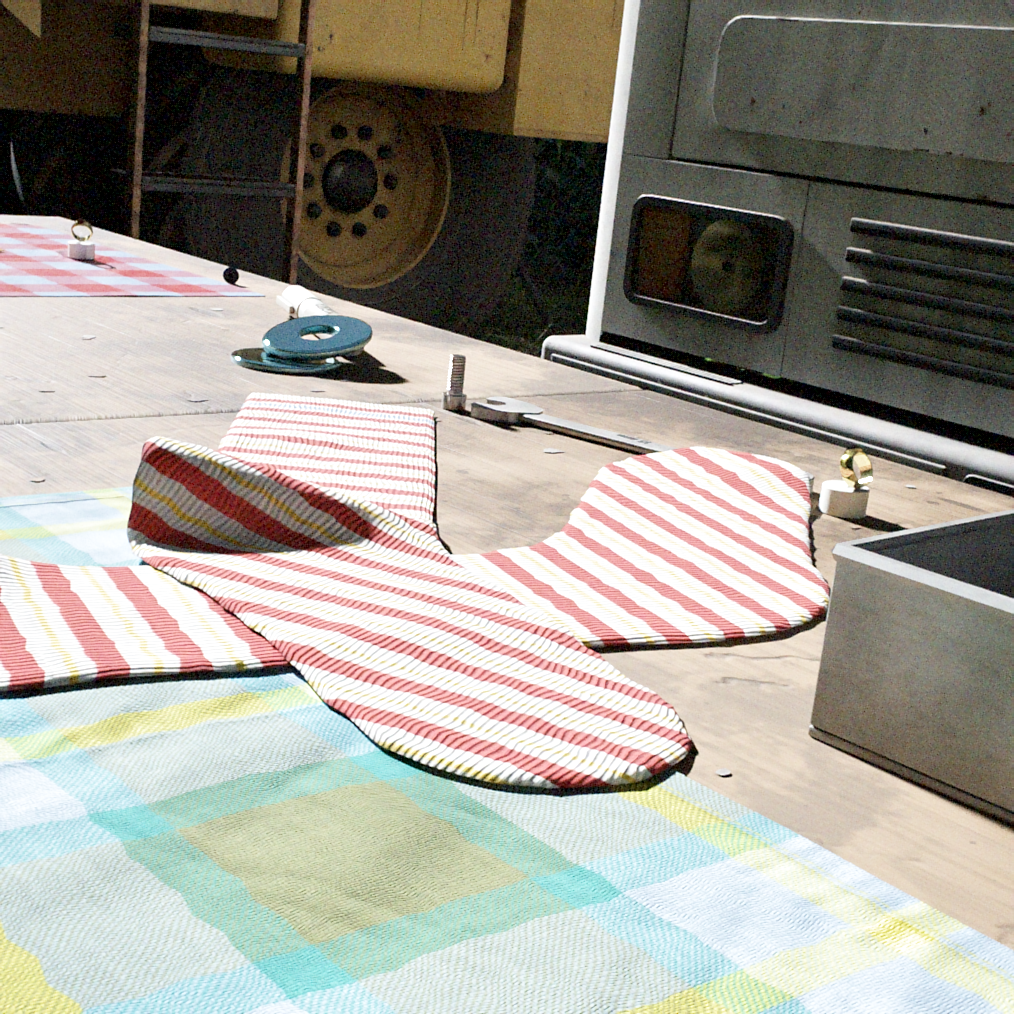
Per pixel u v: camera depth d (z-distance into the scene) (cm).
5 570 42.9
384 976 26.7
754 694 42.0
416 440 66.0
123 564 46.5
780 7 223.4
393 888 29.5
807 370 225.2
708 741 38.6
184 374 76.0
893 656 37.5
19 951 26.1
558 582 48.9
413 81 414.0
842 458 62.0
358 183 481.1
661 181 243.7
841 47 215.6
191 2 366.0
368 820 32.1
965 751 36.3
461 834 32.0
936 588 36.3
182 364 78.4
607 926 29.1
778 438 76.1
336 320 83.4
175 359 79.5
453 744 35.5
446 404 74.2
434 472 61.6
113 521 50.7
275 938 27.5
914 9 206.7
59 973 25.6
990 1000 28.0
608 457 68.1
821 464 71.4
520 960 27.5
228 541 48.0
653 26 242.2
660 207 245.1
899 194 211.0
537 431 71.8
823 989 27.8
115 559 46.9
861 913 30.6
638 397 82.9
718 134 234.1
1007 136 197.5
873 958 29.0
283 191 372.7
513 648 42.0
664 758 36.4
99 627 40.3
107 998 25.1
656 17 241.6
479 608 44.7
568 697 39.2
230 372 77.7
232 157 438.1
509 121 437.1
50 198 496.7
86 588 43.1
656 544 54.2
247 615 41.9
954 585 36.0
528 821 32.9
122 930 27.0
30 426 62.5
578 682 40.5
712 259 240.3
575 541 53.6
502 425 72.3
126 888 28.4
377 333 94.3
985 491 69.5
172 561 45.5
